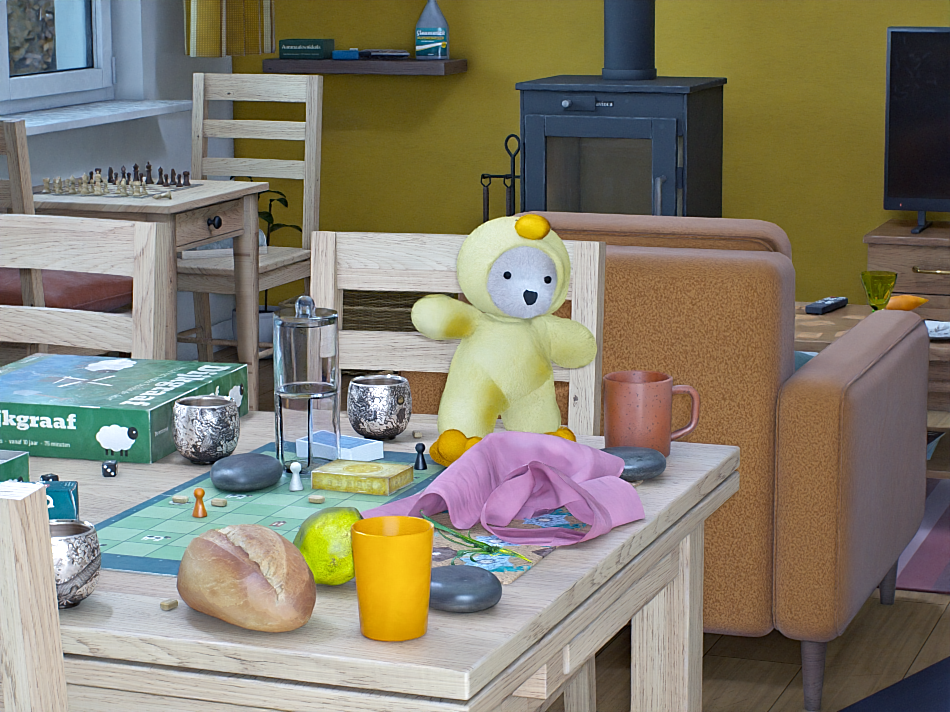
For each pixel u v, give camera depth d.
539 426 2.662
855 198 6.925
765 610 4.009
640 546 2.354
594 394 3.026
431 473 2.587
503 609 2.075
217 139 7.514
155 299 3.249
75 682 2.039
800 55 6.909
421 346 3.115
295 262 6.538
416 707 1.923
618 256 3.999
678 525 2.490
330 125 7.489
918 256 6.487
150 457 2.648
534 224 2.568
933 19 6.751
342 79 7.446
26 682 1.716
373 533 2.020
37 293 5.175
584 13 7.122
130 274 3.273
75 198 5.771
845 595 3.973
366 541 1.964
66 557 2.055
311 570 2.034
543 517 2.390
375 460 2.653
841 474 3.922
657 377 2.690
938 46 6.526
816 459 3.913
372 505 2.444
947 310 5.658
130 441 2.651
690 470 2.604
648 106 6.532
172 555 2.252
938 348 5.150
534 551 2.259
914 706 4.057
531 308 2.576
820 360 4.083
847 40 6.851
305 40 7.305
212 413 2.619
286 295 7.652
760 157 7.006
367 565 1.969
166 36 7.149
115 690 2.102
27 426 2.686
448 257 3.098
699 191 6.668
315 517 2.135
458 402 2.609
